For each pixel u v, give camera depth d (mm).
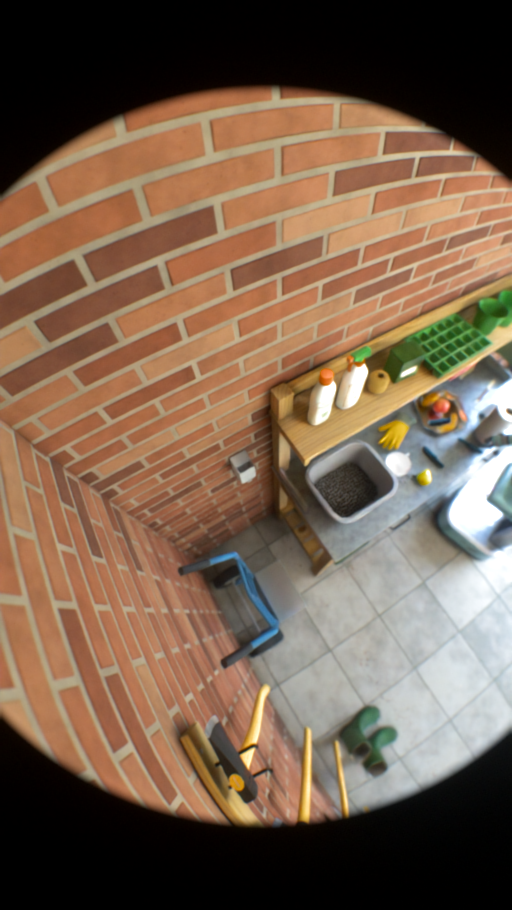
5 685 309
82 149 365
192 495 1435
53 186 385
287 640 2044
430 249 945
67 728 362
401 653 1966
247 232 615
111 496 1096
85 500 900
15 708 299
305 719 1829
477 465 2521
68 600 554
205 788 565
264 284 746
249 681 1629
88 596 628
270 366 1004
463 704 1791
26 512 568
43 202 395
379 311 1084
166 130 403
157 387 823
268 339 904
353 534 1468
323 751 1739
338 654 1990
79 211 435
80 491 891
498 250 1150
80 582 629
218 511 1775
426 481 1505
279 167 538
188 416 983
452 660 1920
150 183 458
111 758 398
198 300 686
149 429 934
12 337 525
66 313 551
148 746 501
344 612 2103
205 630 1396
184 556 1913
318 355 1099
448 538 2209
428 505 2399
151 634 823
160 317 669
